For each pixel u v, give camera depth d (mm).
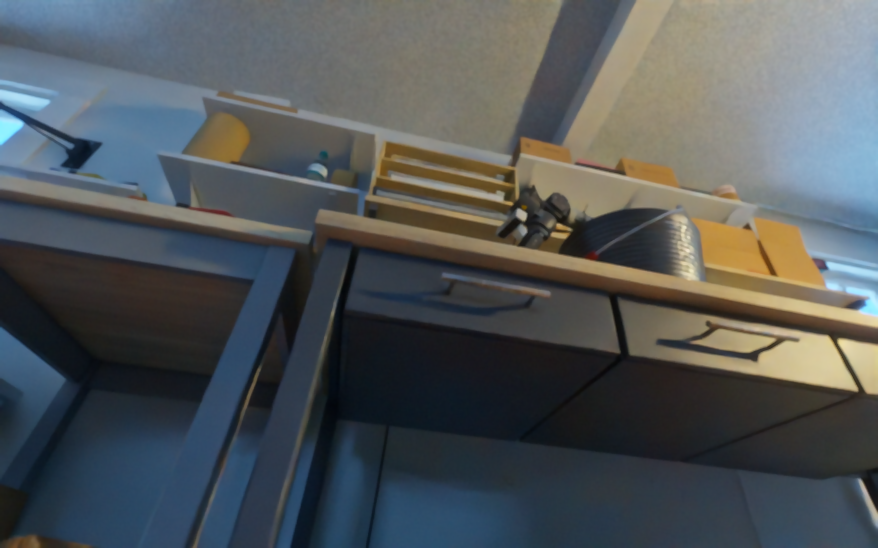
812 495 1408
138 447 1081
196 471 493
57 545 478
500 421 946
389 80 1888
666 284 738
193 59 1862
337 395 1114
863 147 2020
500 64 1804
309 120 1537
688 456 1075
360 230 663
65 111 1675
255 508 445
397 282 658
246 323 612
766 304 763
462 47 1758
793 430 889
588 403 834
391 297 639
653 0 1460
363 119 2051
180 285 817
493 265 712
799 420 843
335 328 830
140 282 817
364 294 632
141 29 1773
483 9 1640
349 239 680
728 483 1369
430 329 642
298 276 772
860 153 2046
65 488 1001
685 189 1973
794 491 1402
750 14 1603
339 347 896
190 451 503
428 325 634
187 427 1131
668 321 732
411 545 1082
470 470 1221
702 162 2137
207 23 1739
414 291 655
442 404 883
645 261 873
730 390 750
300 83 1923
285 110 1589
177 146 1719
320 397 1252
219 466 516
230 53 1832
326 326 585
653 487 1308
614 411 860
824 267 1672
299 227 1512
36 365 1141
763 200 2308
